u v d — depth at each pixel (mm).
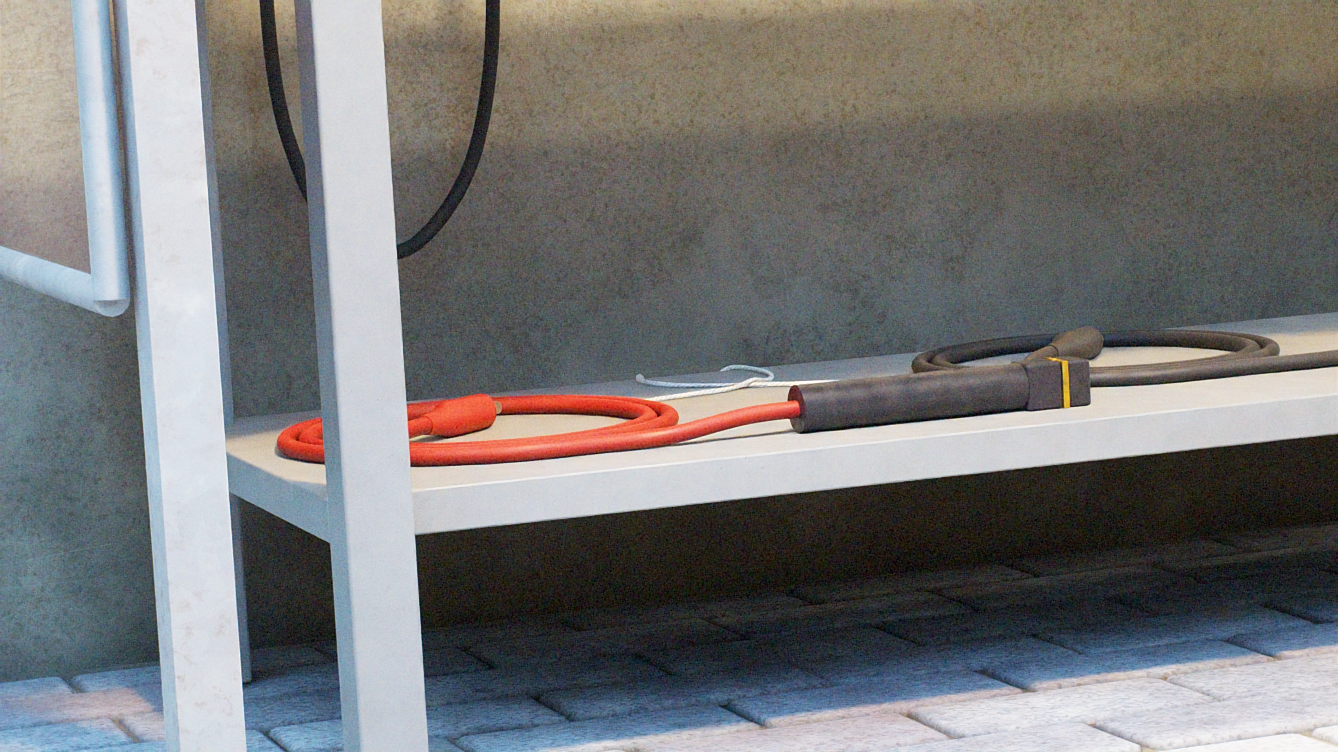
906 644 2753
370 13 2214
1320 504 3197
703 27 2952
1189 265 3130
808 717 2501
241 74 2819
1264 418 2518
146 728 2582
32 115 2287
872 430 2469
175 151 2078
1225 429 2508
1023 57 3057
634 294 2951
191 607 2104
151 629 2832
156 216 2077
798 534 3021
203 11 2668
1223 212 3137
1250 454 3168
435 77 2875
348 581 2243
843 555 3037
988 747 2376
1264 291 3159
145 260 2077
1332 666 2580
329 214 2216
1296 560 3022
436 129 2879
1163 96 3107
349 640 2254
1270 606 2837
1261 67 3138
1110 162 3094
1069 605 2877
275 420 2712
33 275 2282
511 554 2933
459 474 2362
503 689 2651
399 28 2861
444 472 2375
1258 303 3157
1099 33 3080
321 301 2243
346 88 2213
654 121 2944
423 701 2265
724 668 2699
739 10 2962
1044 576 3021
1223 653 2649
